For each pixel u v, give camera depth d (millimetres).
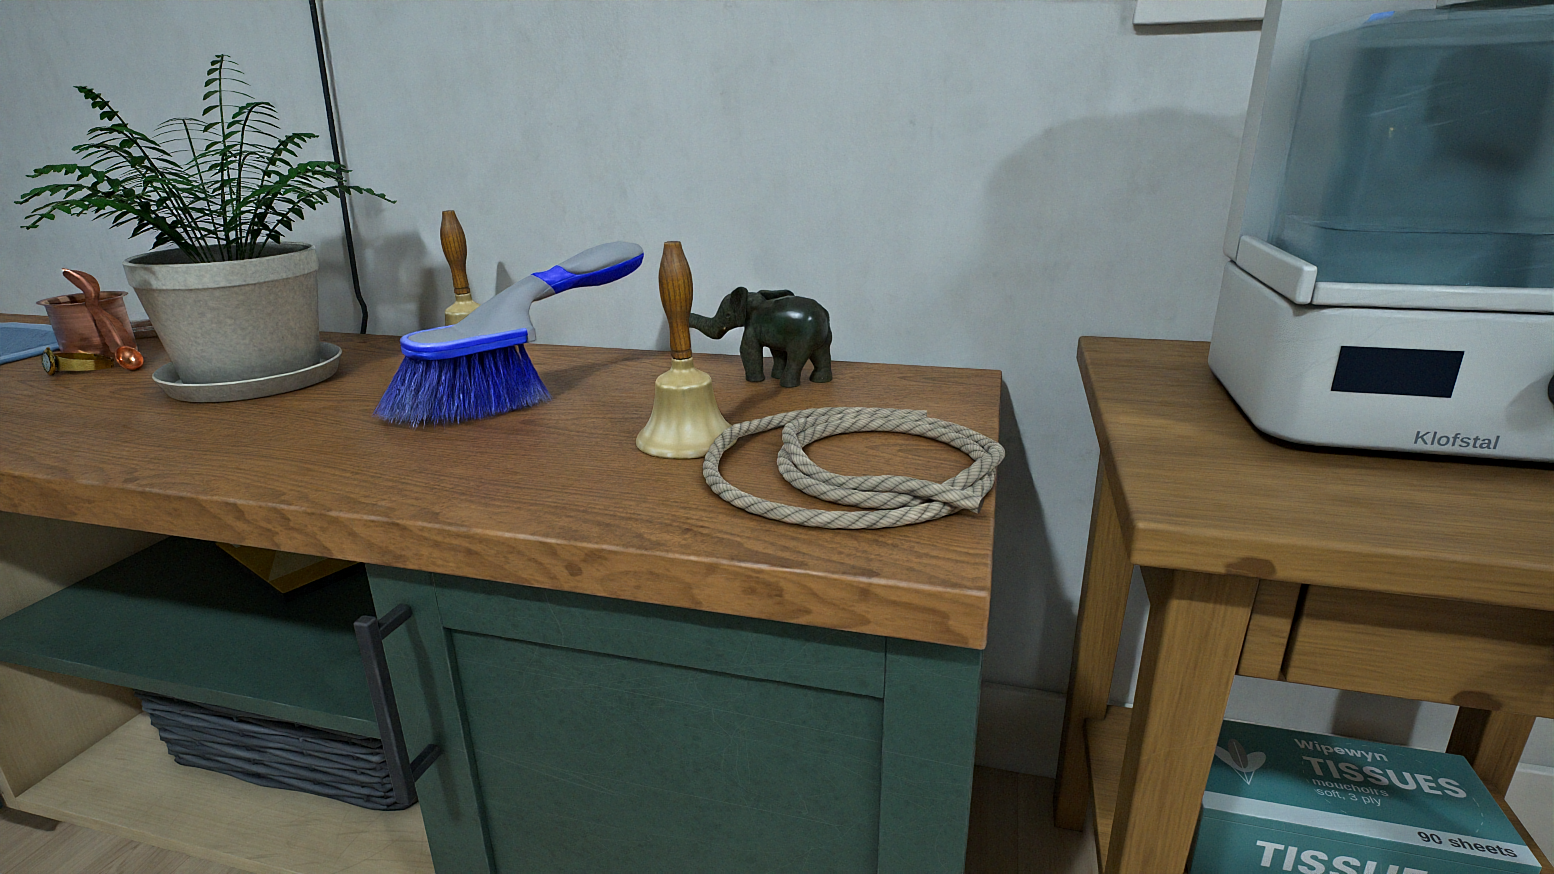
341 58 927
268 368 794
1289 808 658
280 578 899
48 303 920
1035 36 739
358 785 850
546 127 892
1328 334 481
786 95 814
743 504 533
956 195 805
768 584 476
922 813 534
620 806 619
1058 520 895
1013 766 1009
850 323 879
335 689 740
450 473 607
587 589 513
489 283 979
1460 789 673
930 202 813
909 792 530
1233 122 722
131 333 955
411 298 1016
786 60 802
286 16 927
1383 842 629
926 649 489
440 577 574
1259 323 540
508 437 676
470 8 867
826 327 781
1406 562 399
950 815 528
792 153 832
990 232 808
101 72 1020
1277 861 660
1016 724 986
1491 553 393
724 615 520
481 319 719
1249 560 419
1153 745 505
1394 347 473
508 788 646
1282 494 458
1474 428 477
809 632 507
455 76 898
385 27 900
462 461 628
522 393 737
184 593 900
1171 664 483
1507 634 430
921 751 516
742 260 886
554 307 968
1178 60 717
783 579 472
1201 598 463
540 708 604
